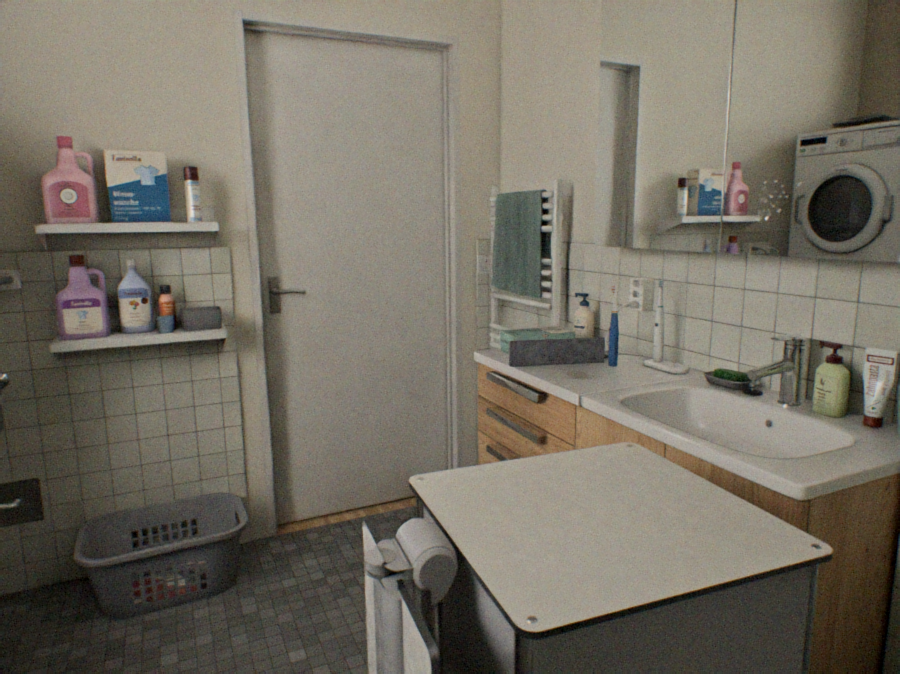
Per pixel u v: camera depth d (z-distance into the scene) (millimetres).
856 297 1390
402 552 817
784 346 1460
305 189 2521
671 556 789
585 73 2195
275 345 2570
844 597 1142
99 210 2151
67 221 2015
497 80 2715
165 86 2188
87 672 1831
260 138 2419
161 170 2112
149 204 2110
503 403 1967
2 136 2017
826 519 1080
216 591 2197
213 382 2403
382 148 2627
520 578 745
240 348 2437
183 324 2204
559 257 2305
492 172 2775
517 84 2602
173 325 2236
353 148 2576
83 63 2077
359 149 2587
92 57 2085
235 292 2396
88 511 2289
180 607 2135
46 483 2218
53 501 2236
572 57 2253
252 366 2467
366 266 2680
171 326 2231
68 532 2272
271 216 2482
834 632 1146
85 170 2127
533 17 2454
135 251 2220
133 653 1911
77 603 2165
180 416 2372
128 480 2330
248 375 2466
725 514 899
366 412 2787
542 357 1888
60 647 1941
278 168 2465
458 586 875
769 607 796
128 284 2149
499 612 740
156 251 2248
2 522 2174
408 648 755
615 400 1527
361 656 1885
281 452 2652
